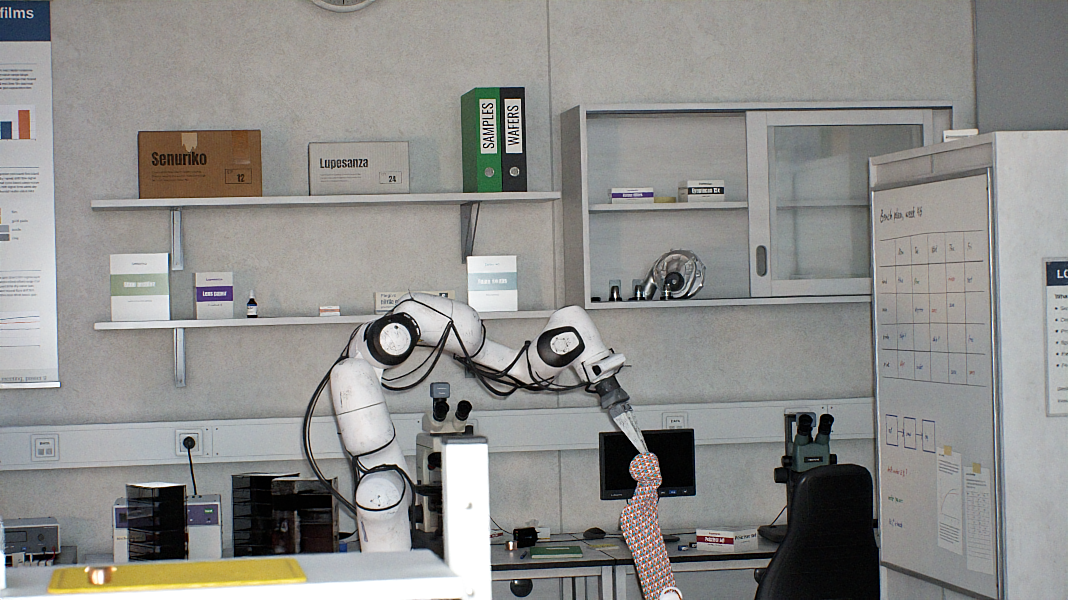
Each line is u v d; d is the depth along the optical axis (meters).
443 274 7.227
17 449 6.934
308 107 7.158
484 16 7.251
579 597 7.210
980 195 4.566
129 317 6.801
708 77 7.372
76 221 7.039
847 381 7.446
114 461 6.984
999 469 4.515
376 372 4.941
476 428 7.158
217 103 7.111
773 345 7.405
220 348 7.111
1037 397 4.500
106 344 7.053
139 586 2.081
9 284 7.002
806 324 7.423
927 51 7.494
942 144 4.791
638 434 5.108
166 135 6.807
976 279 4.600
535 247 7.276
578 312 5.134
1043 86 4.651
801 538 6.365
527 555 6.693
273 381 7.138
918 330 4.953
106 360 7.053
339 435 7.096
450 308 4.987
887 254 5.146
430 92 7.222
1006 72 4.719
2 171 7.000
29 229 7.012
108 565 2.288
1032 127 4.674
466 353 4.969
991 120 4.750
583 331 5.116
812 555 6.384
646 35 7.338
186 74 7.096
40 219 7.018
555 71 7.289
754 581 7.315
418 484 6.732
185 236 7.094
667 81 7.349
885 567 5.260
